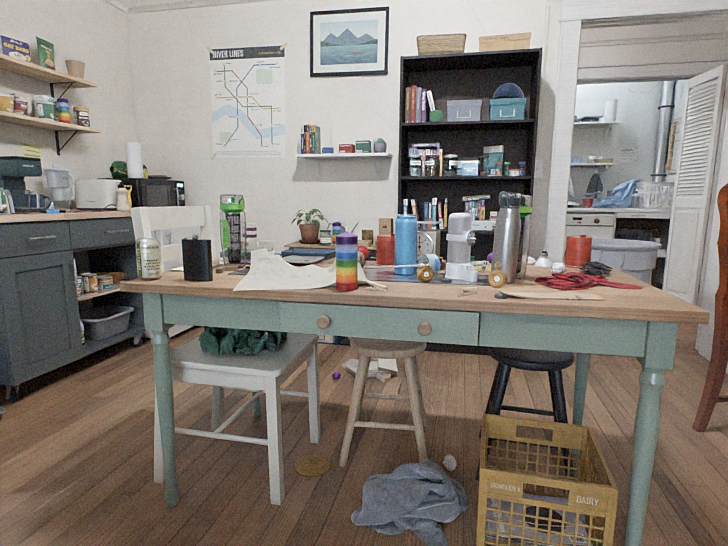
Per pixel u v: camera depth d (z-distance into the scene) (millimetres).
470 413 2120
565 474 1540
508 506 1405
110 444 1837
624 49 4014
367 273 1483
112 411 2121
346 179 3245
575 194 5186
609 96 4955
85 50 3037
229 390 2359
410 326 1148
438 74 2958
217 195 3478
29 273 2170
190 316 1332
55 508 1457
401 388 2396
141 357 2840
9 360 2096
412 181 3103
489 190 3006
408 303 1140
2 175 2274
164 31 3356
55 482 1590
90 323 2695
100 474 1637
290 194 3352
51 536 1337
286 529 1370
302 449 1808
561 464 1715
